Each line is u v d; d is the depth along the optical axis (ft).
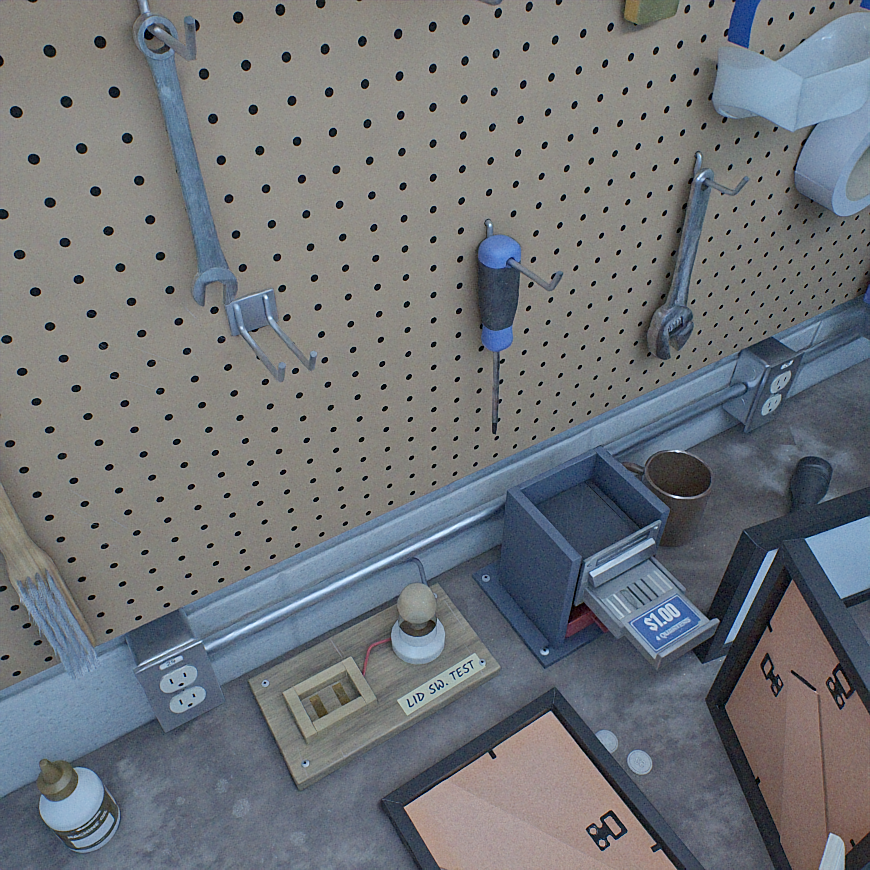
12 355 1.619
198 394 1.924
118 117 1.452
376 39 1.621
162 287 1.702
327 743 2.614
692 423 3.556
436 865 2.342
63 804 2.263
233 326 1.846
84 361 1.711
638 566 2.726
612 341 2.712
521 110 1.921
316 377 2.093
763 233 2.800
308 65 1.579
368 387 2.219
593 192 2.223
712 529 3.323
